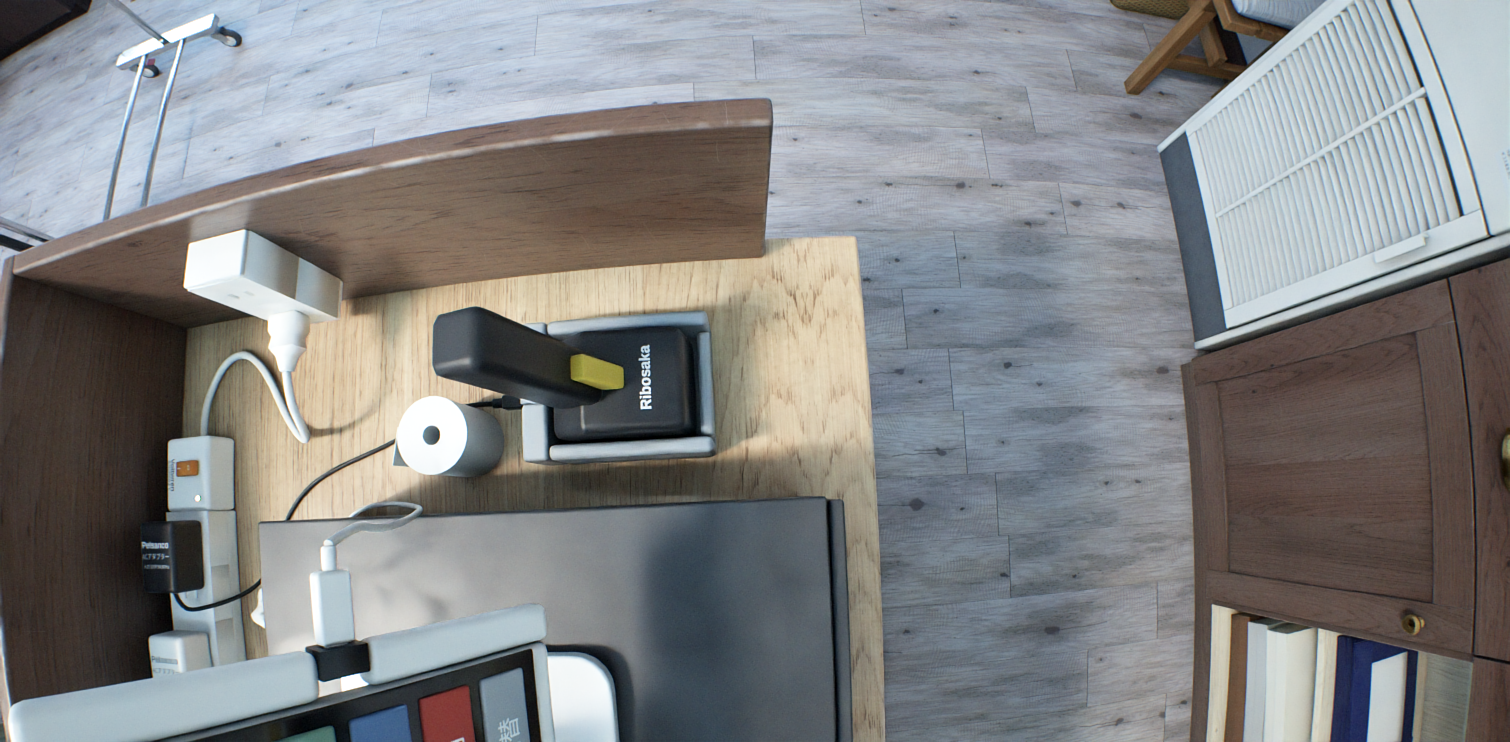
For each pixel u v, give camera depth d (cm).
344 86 133.8
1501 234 53.2
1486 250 56.1
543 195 29.0
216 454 37.6
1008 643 128.1
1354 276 81.1
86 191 133.5
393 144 24.1
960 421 130.0
